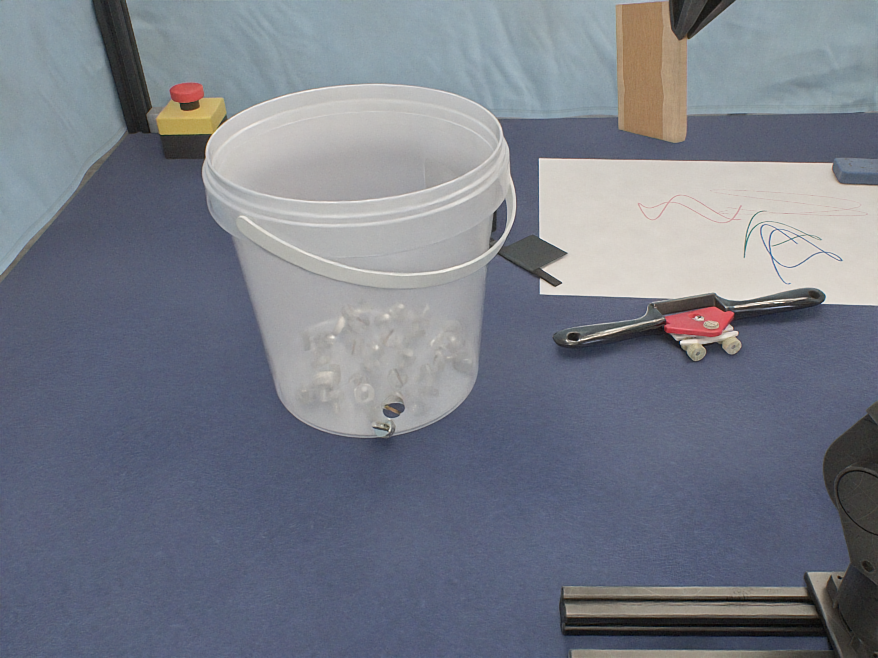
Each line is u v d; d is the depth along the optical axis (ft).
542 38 3.312
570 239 2.647
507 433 1.910
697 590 1.467
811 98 3.441
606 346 2.175
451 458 1.848
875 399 1.973
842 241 2.590
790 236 2.625
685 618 1.428
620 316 2.287
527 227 2.723
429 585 1.569
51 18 2.924
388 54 3.400
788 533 1.648
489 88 3.466
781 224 2.691
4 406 2.039
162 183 3.081
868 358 2.103
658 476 1.786
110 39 3.253
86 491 1.795
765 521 1.675
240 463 1.853
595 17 3.286
